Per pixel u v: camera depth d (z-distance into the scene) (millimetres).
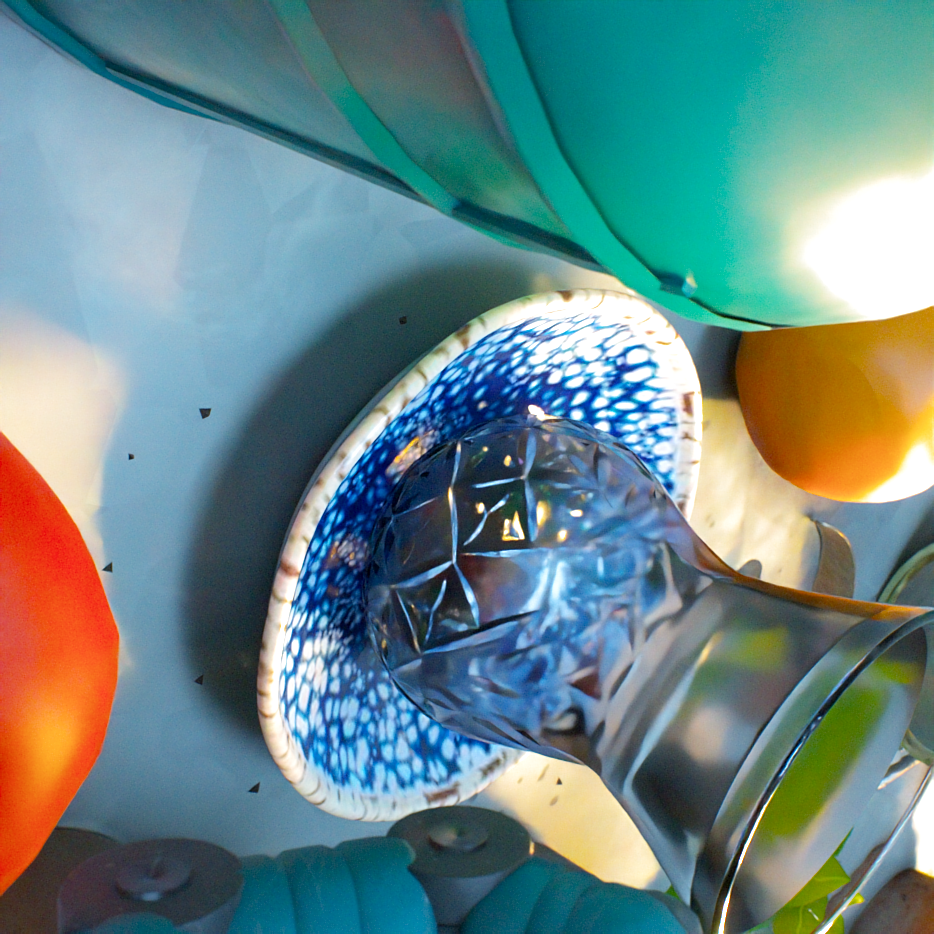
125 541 194
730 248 89
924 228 90
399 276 210
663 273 95
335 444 195
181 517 200
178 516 199
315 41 93
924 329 258
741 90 75
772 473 337
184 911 90
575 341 228
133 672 207
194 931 89
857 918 589
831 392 263
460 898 97
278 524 215
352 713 233
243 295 189
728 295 98
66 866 198
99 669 110
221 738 229
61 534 109
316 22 92
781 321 107
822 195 84
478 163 94
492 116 85
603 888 97
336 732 228
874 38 73
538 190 88
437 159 99
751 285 95
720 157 80
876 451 266
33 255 163
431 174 105
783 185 82
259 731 236
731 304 100
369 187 197
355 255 201
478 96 84
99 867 96
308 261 195
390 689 243
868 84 75
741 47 73
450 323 224
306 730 217
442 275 217
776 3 71
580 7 72
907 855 604
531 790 319
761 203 84
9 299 164
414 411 214
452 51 81
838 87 75
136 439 187
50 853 200
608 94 77
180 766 225
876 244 91
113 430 184
